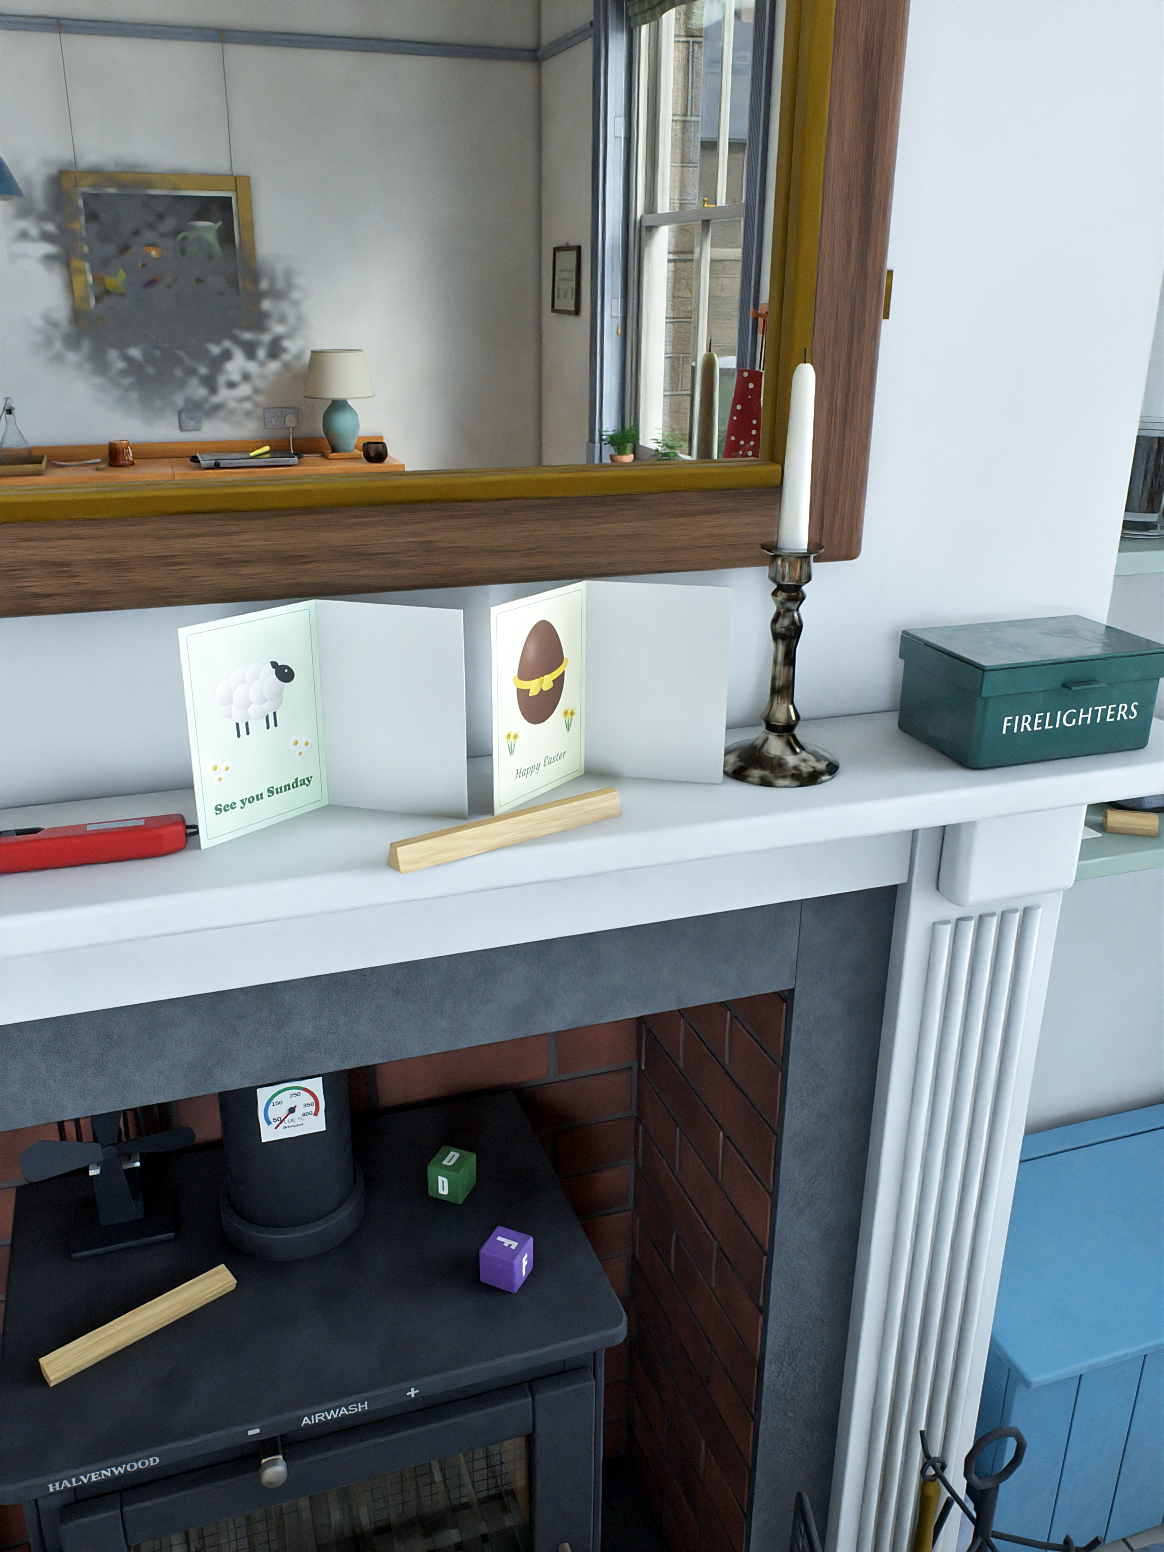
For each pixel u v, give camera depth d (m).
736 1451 1.439
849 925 1.169
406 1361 1.148
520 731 0.887
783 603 0.926
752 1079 1.285
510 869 0.834
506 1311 1.204
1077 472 1.093
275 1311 1.202
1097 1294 1.607
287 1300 1.216
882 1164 1.258
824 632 1.066
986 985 1.210
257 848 0.832
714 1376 1.478
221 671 0.808
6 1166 1.384
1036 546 1.105
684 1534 1.644
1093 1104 1.988
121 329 0.801
